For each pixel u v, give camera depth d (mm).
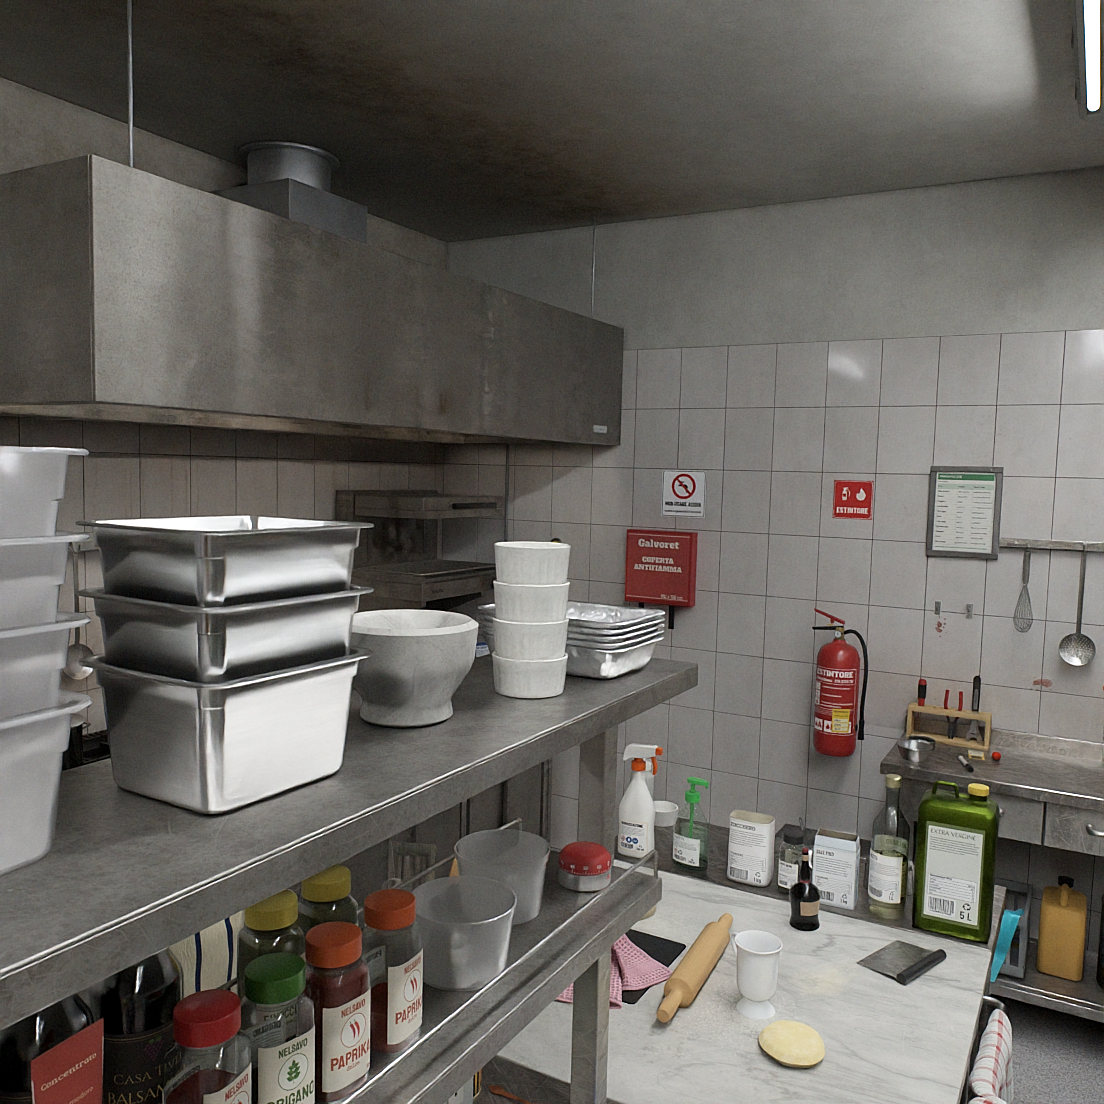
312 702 730
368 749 844
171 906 550
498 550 1050
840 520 3719
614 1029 1602
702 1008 1672
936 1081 1485
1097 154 3107
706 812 4068
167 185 2105
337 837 670
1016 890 3393
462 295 3083
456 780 793
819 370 3723
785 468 3813
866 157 3192
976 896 1926
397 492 4174
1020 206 3347
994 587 3462
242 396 2325
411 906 866
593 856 1211
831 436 3716
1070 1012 3015
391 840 3338
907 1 2146
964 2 2144
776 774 3907
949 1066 1524
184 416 3121
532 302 3456
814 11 2203
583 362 3819
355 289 2647
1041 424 3356
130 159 2108
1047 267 3317
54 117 2846
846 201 3635
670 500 4061
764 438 3847
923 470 3558
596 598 4268
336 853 670
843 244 3650
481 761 825
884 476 3628
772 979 1639
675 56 2459
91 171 1951
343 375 2627
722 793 4028
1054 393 3330
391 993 852
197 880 571
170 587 665
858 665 3597
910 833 3597
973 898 1929
